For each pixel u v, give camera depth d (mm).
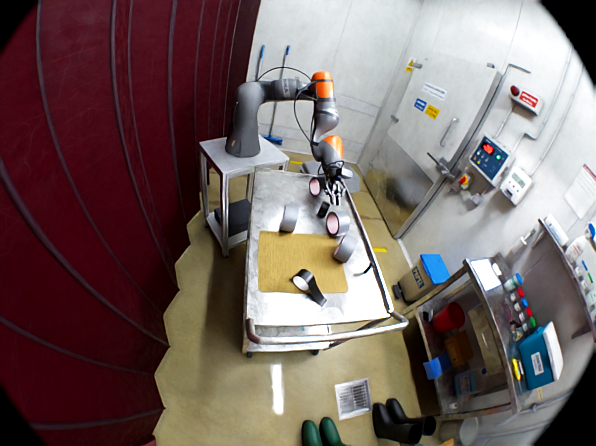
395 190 2330
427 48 1637
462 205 1466
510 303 774
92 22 202
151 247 921
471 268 921
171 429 693
